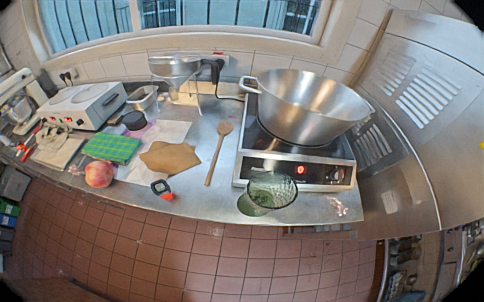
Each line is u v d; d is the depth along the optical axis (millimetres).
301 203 396
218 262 872
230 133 561
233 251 942
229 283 744
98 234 878
